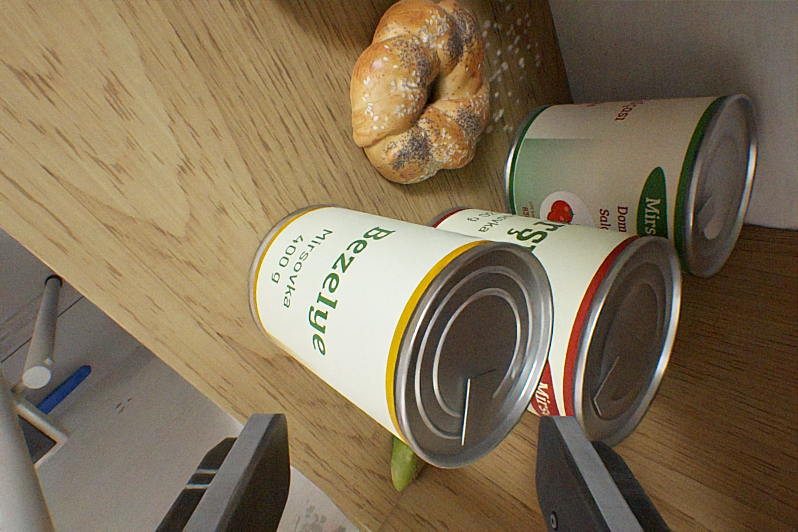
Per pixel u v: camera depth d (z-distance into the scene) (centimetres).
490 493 28.8
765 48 26.6
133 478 67.3
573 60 35.0
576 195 27.6
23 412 43.6
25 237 15.5
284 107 20.5
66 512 68.5
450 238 15.5
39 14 14.7
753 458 24.2
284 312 18.4
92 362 92.0
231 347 21.1
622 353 21.5
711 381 27.8
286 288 18.3
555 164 28.5
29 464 30.6
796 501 22.2
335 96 22.1
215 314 20.3
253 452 8.9
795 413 24.8
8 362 83.3
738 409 26.1
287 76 20.3
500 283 15.6
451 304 14.1
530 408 22.3
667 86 31.7
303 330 17.3
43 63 15.0
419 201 26.9
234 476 8.2
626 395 22.9
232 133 19.3
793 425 24.4
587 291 19.0
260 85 19.7
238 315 21.0
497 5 28.0
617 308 20.1
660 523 7.7
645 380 24.1
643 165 24.6
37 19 14.7
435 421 14.7
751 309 29.9
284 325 18.6
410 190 26.3
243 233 20.4
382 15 22.9
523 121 31.5
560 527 8.9
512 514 27.3
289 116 20.8
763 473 23.5
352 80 21.4
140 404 80.6
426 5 21.7
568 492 8.5
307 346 17.3
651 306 22.8
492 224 25.1
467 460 15.6
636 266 20.5
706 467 24.8
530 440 30.1
